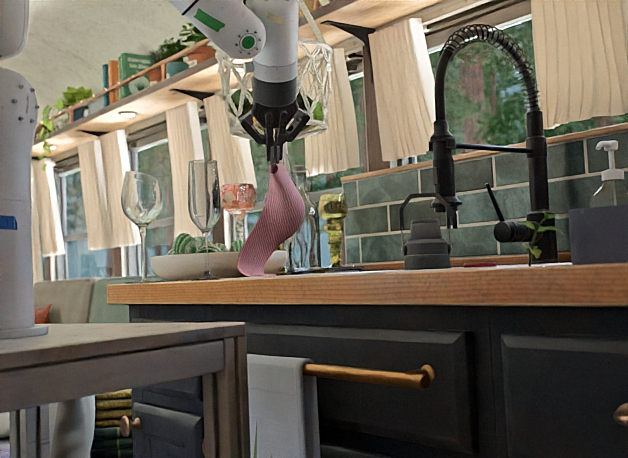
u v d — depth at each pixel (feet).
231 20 4.071
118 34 9.595
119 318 8.953
